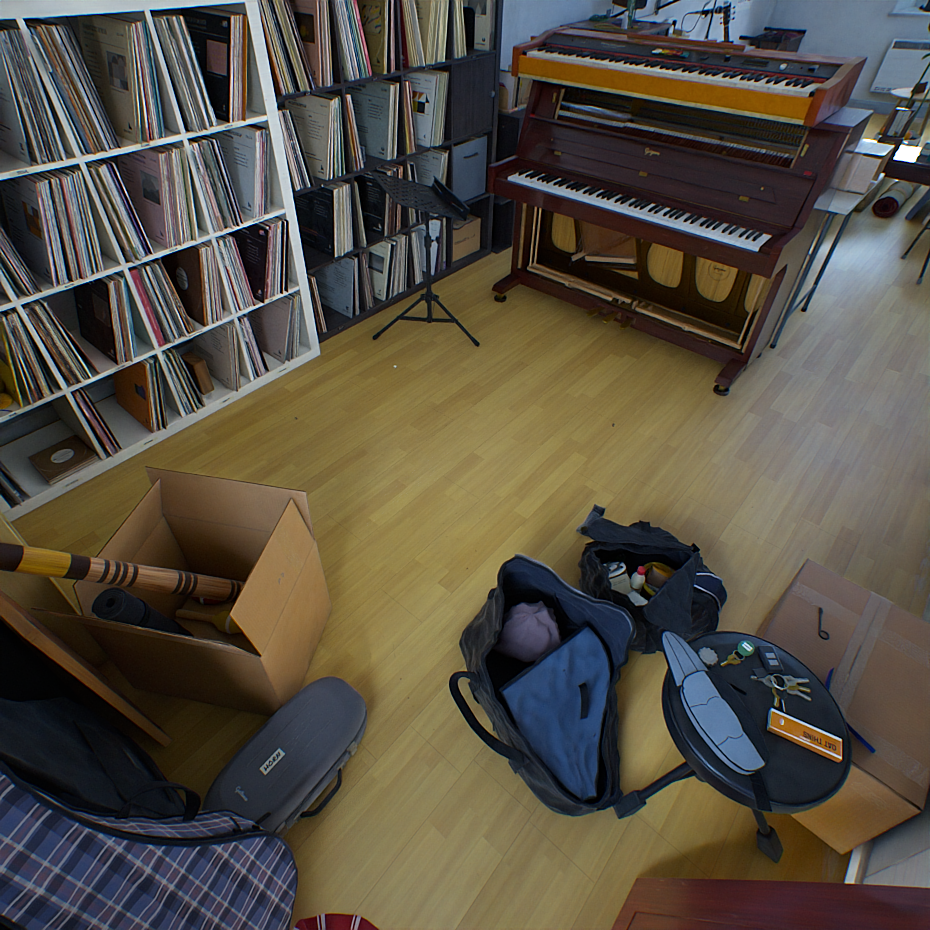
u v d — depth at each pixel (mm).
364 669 1753
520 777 1535
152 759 1432
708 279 2935
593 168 2706
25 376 2013
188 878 1026
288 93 2339
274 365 2825
